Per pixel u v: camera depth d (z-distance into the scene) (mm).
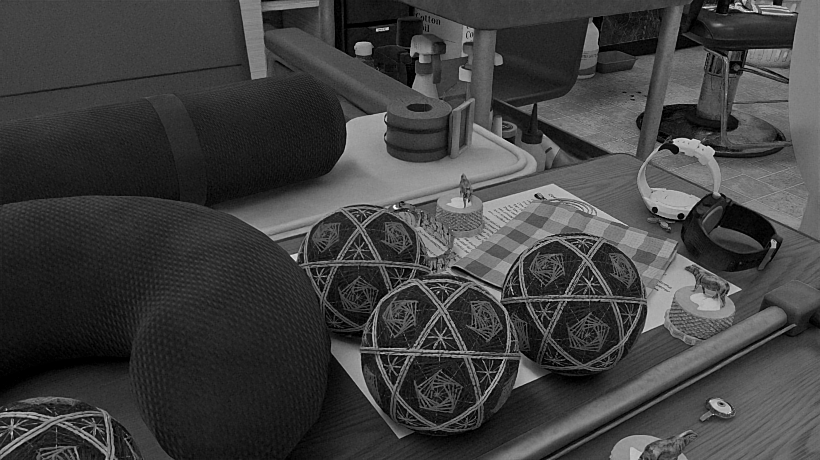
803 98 1267
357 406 409
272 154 634
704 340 444
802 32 1248
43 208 406
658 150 602
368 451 379
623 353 405
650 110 1207
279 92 645
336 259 417
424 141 750
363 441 386
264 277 353
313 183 711
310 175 685
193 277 351
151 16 1240
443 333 346
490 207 634
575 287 390
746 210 579
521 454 357
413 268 428
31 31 1153
